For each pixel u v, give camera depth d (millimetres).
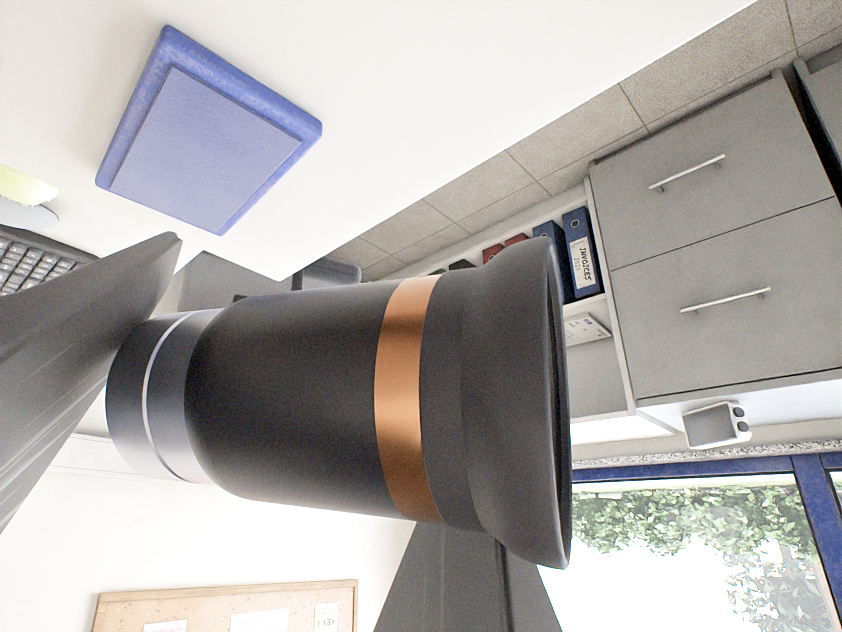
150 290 81
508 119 228
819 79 1103
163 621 1318
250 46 198
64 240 649
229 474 68
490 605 62
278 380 62
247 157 239
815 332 983
